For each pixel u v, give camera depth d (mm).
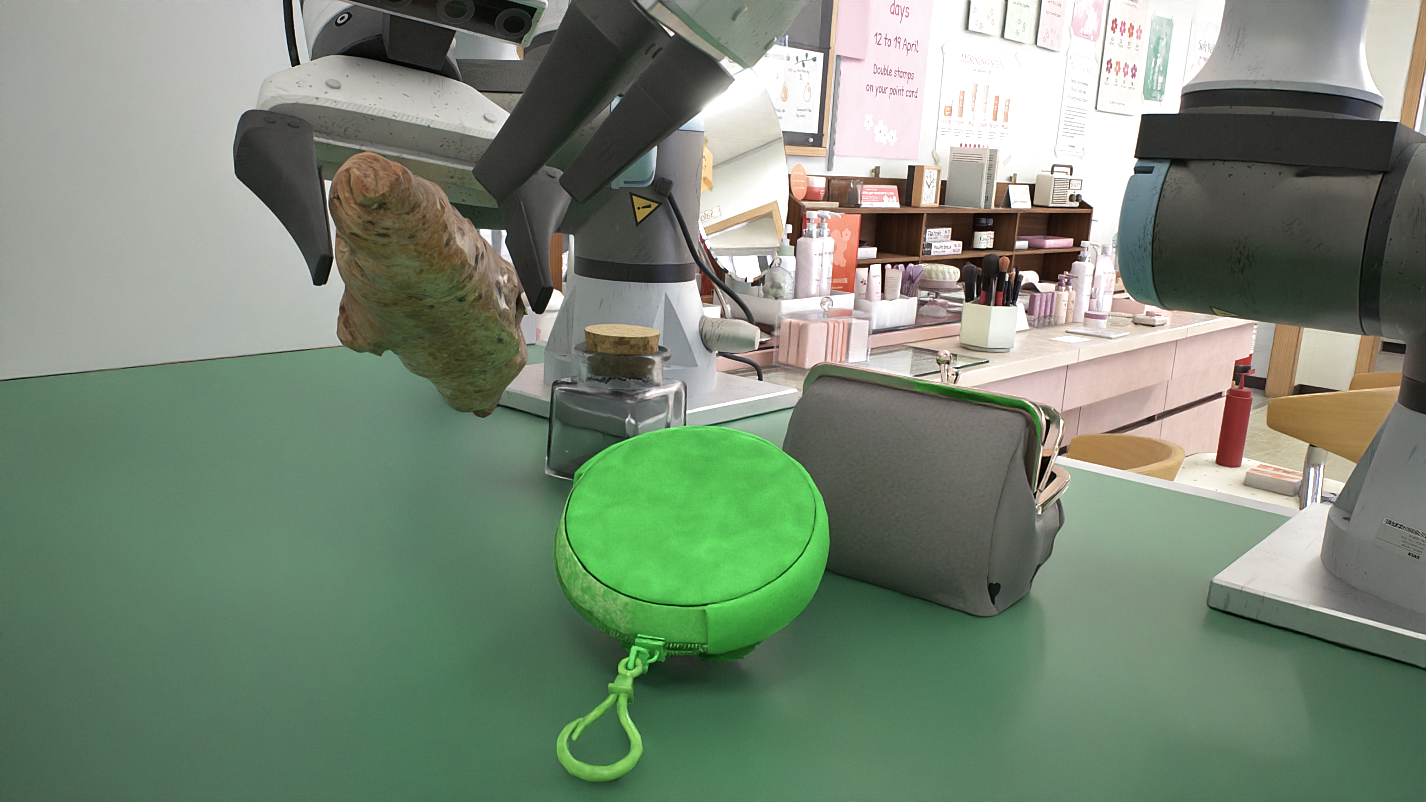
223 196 908
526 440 738
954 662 449
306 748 359
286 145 425
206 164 893
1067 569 562
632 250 801
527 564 524
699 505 430
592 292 813
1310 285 526
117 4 823
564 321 837
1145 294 589
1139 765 380
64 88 807
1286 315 548
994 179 2903
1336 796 368
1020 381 2243
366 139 463
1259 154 530
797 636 464
